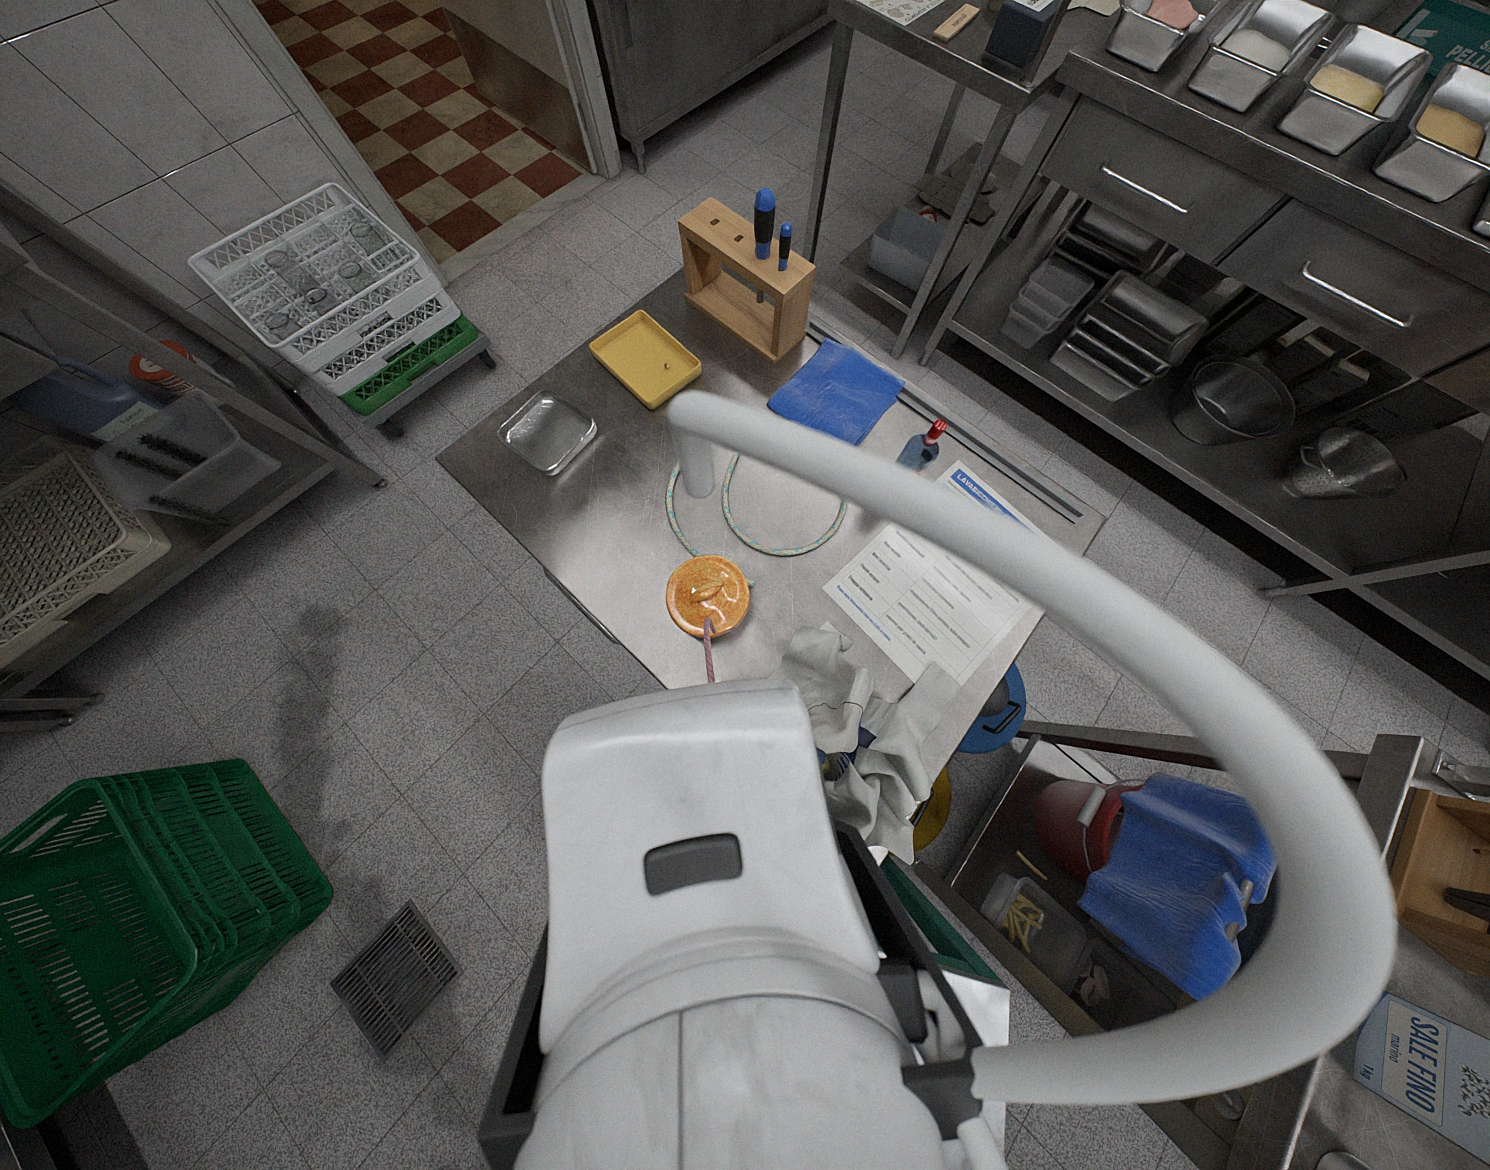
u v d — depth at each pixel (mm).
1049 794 1051
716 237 574
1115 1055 58
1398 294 846
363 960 1150
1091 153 993
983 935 845
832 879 92
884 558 564
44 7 913
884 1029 83
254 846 1094
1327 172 798
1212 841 563
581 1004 85
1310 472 1258
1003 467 609
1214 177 898
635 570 550
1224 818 587
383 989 1154
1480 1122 348
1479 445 1417
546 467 589
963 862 1039
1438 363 873
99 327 845
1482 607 1238
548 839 89
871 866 115
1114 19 946
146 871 900
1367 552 1283
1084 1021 609
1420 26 878
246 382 1407
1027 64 982
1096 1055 61
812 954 88
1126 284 1356
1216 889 535
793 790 93
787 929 90
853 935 91
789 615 537
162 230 1202
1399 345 890
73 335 1202
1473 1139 347
